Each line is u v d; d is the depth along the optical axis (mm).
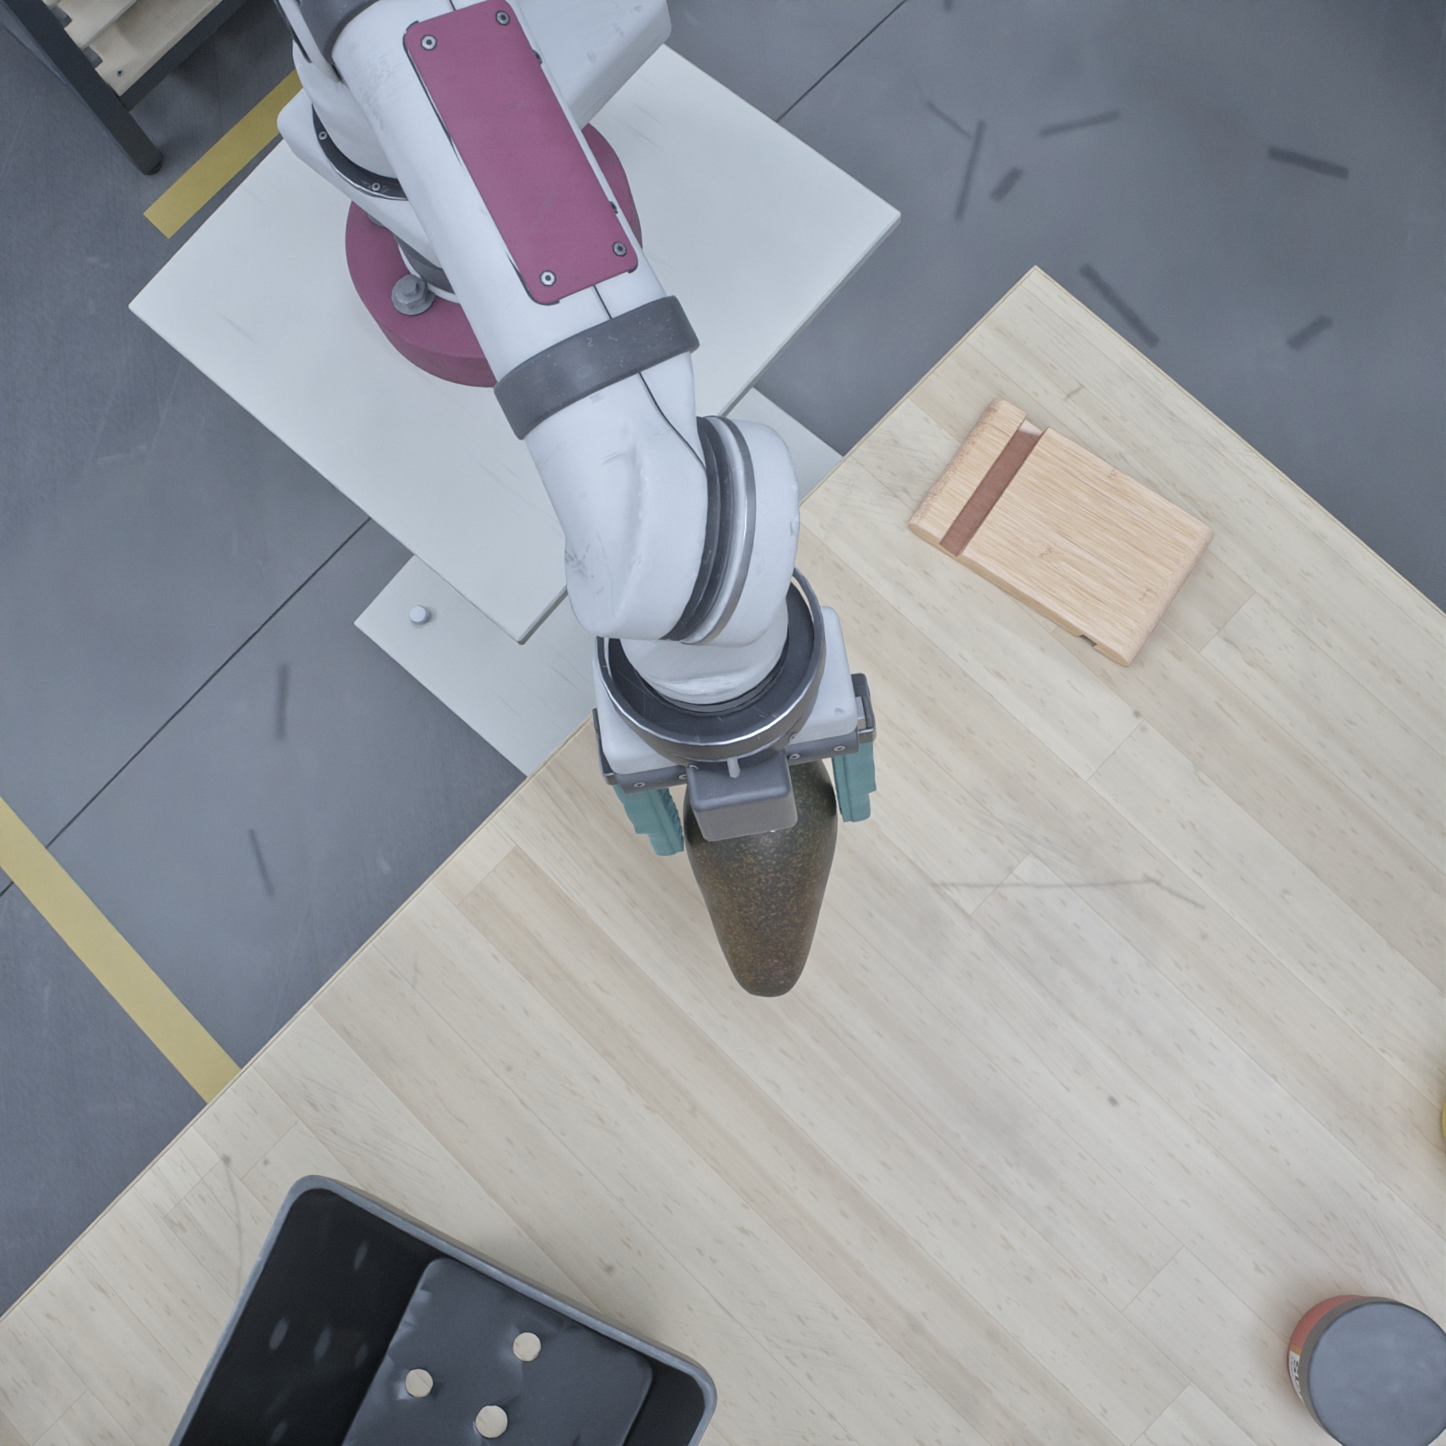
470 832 1776
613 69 889
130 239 1953
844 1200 838
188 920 1788
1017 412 889
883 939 860
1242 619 873
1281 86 1847
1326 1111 822
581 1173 853
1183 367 1796
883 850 869
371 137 831
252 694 1829
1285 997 835
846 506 906
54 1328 863
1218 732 863
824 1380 822
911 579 895
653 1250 842
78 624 1866
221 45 1992
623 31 879
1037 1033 844
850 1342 824
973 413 909
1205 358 1795
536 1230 850
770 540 453
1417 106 1827
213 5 1839
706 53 1924
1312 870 845
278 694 1826
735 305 1039
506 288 448
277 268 1076
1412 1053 823
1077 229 1838
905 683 884
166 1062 1761
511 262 446
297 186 1086
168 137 1975
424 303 1008
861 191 1046
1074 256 1832
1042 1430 807
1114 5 1886
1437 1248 804
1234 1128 825
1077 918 853
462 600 1810
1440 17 1845
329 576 1846
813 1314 829
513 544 1024
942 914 860
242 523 1868
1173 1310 812
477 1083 867
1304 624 869
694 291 1044
